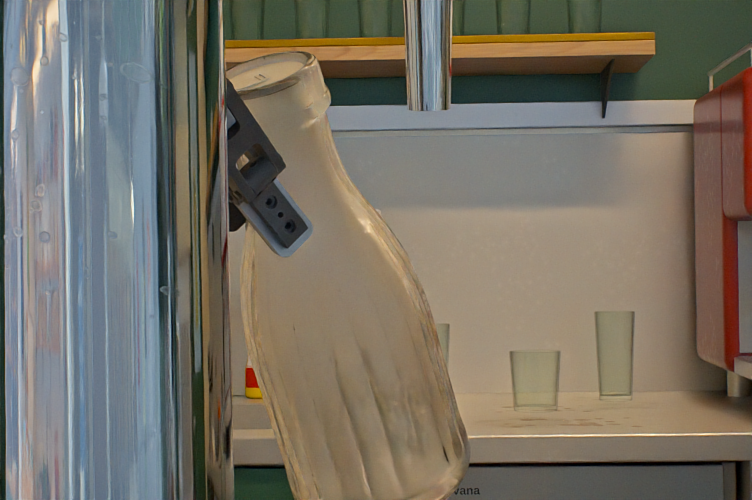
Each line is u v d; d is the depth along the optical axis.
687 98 2.706
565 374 2.699
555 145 2.703
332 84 2.732
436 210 2.711
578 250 2.700
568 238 2.701
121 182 0.463
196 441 0.476
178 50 0.474
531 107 2.689
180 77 0.474
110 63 0.463
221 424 0.487
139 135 0.465
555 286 2.701
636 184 2.697
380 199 2.715
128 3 0.465
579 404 2.473
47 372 0.460
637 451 2.052
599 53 2.476
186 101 0.475
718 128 2.398
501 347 2.704
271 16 2.738
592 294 2.698
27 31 0.463
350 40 2.493
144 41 0.467
